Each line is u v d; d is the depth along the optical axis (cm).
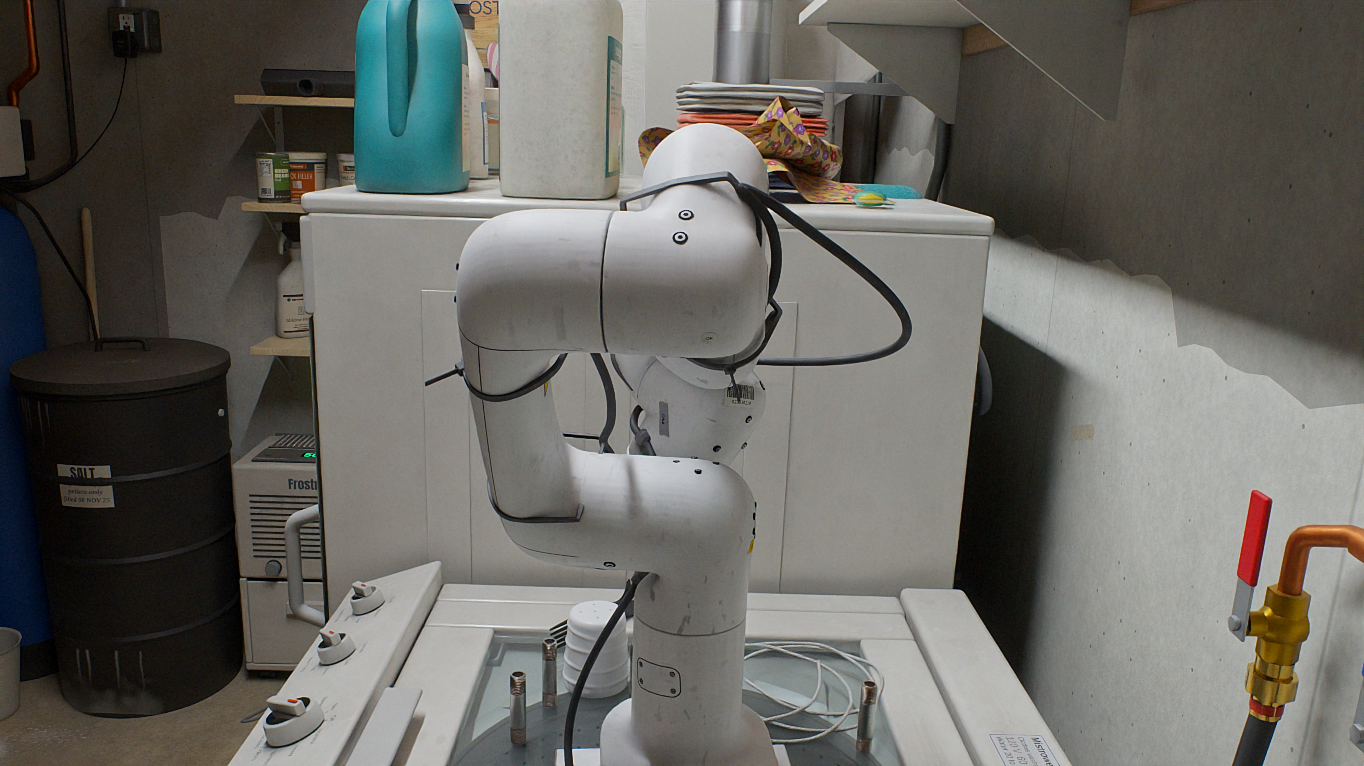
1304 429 77.0
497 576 120.5
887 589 121.3
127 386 227.5
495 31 221.1
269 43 254.6
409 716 86.5
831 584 121.1
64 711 249.8
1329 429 74.0
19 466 251.3
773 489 118.0
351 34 254.2
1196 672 91.4
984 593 152.4
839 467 117.6
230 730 245.1
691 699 70.5
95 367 232.1
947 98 168.1
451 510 118.3
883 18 156.8
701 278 53.8
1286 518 78.9
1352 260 72.1
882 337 113.9
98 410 227.6
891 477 117.9
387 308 112.7
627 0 204.9
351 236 110.8
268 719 85.4
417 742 87.1
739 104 145.0
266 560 256.3
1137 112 106.8
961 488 118.3
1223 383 88.6
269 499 252.4
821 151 134.1
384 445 116.5
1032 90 138.7
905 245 111.5
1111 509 110.1
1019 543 138.2
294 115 258.8
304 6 252.5
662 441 79.0
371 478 117.5
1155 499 100.3
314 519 130.7
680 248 54.2
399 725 85.0
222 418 252.3
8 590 255.8
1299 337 78.0
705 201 56.3
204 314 270.9
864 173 259.0
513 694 87.4
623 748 73.3
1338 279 73.6
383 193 112.5
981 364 133.4
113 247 266.5
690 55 196.4
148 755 234.1
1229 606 86.4
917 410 116.0
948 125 178.3
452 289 112.3
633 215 56.1
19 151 241.8
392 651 96.7
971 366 114.8
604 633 76.3
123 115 258.4
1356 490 70.9
